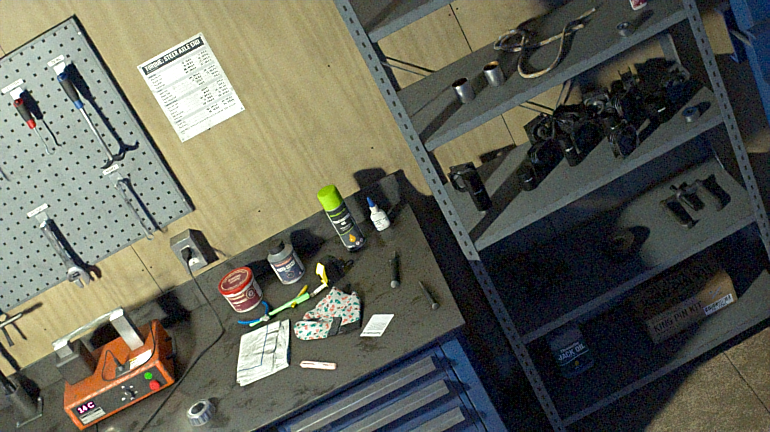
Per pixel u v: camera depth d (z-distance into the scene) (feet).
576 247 12.716
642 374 12.538
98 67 11.194
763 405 11.908
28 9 10.865
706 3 12.183
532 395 13.665
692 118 11.291
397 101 10.517
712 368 12.679
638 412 12.671
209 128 11.766
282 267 11.980
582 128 11.713
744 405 12.029
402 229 11.968
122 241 12.061
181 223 12.172
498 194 11.824
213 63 11.465
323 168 12.203
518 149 12.343
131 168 11.724
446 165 12.457
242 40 11.426
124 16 11.087
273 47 11.519
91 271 12.217
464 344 13.120
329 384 10.440
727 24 11.071
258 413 10.553
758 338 12.708
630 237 12.205
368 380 10.586
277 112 11.832
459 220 11.178
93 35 11.109
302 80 11.731
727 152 13.059
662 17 10.681
